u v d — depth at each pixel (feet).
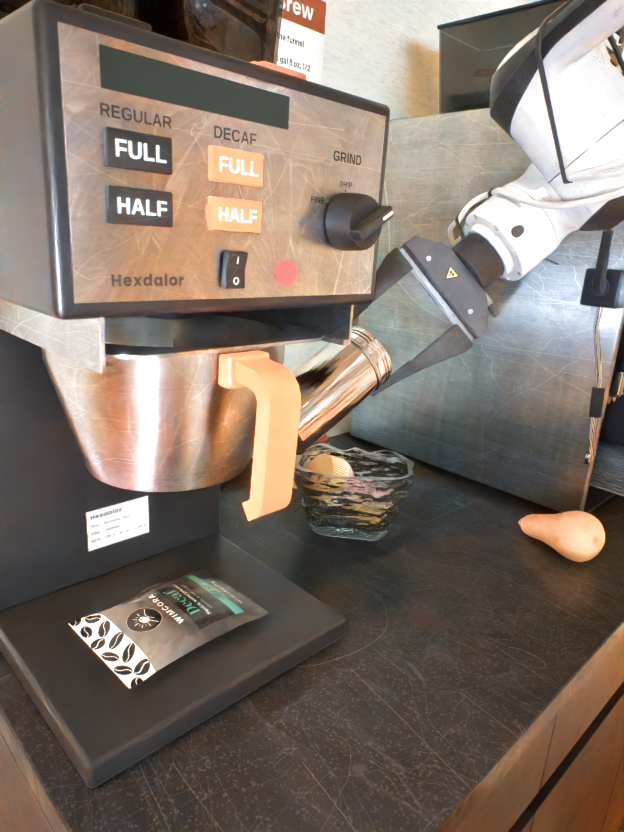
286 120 1.277
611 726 3.043
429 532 2.780
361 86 3.443
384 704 1.731
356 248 1.431
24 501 1.826
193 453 1.478
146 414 1.387
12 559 1.846
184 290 1.209
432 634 2.055
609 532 2.892
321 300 1.496
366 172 1.488
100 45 0.980
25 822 1.627
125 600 1.964
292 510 2.916
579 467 2.871
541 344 2.907
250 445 1.635
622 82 1.633
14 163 1.072
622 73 1.662
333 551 2.558
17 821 1.704
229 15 1.541
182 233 1.174
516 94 1.681
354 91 3.415
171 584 1.939
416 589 2.316
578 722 2.506
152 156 1.078
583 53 1.527
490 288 3.054
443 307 2.059
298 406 1.347
